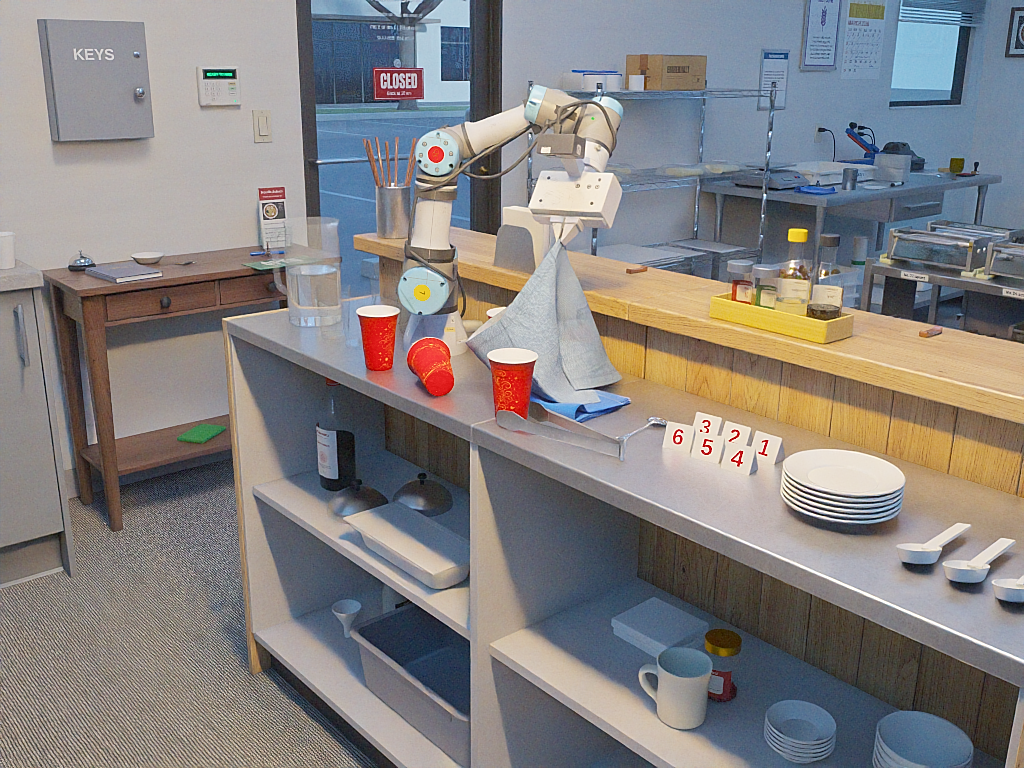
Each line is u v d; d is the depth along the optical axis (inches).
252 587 95.35
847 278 212.21
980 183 224.75
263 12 139.57
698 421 61.33
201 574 117.31
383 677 84.92
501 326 66.36
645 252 186.21
